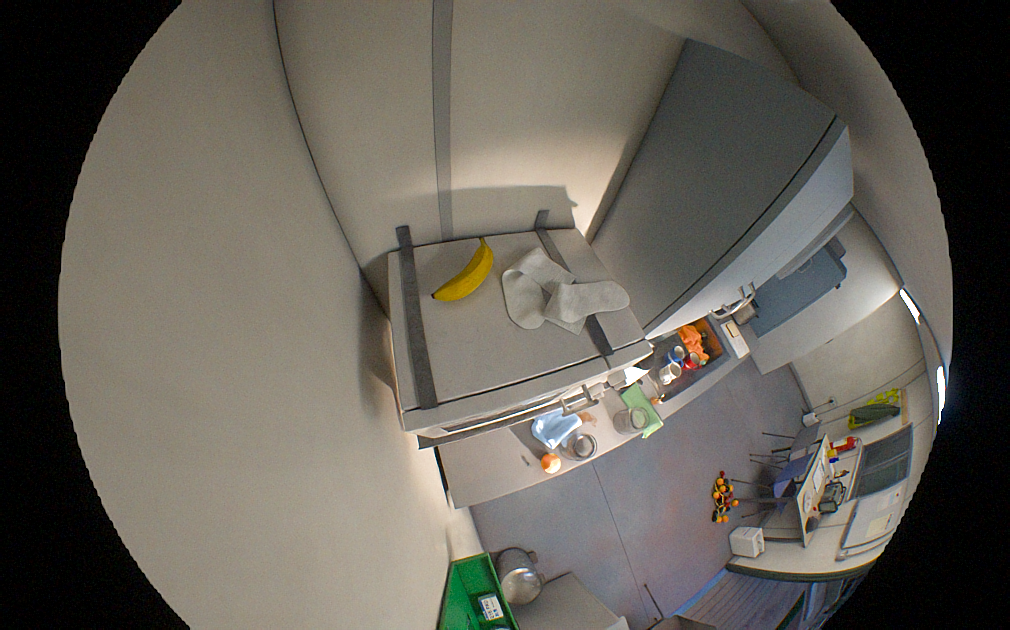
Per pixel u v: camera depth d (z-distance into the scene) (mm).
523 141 354
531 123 329
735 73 175
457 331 383
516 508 1426
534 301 429
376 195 354
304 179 239
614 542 1309
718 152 262
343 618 85
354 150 278
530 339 392
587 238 635
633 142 397
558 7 177
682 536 1305
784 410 2007
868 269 840
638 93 305
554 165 411
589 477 1586
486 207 455
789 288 1107
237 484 78
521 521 1378
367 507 228
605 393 1051
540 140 360
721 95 214
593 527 1375
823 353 1856
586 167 432
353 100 220
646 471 1626
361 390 345
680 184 350
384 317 622
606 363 393
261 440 115
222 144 92
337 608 88
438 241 490
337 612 85
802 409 2028
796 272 1036
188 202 72
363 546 177
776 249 346
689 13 165
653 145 373
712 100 231
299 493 131
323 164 273
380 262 481
